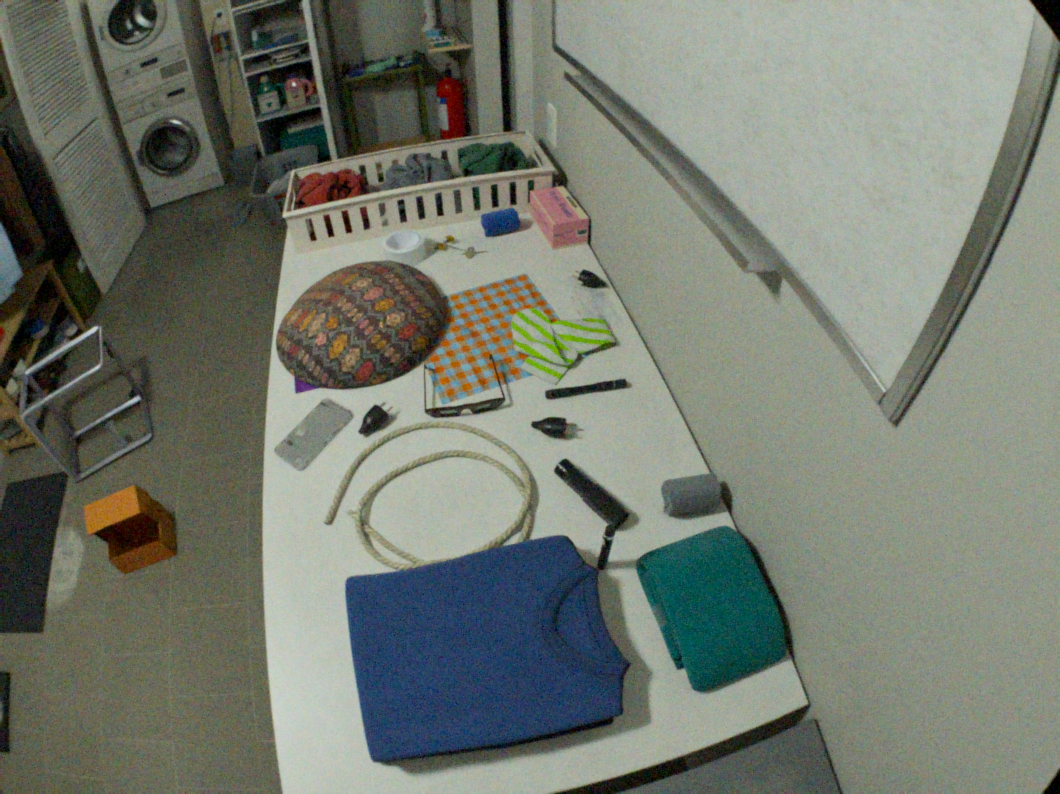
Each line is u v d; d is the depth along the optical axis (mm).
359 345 1073
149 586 1627
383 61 2713
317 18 2528
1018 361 316
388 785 638
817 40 427
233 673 1458
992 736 327
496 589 772
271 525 903
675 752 658
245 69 2839
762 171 606
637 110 896
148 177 3153
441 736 634
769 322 696
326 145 3445
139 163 3050
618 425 1019
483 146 1435
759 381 751
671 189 883
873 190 433
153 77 2646
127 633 1507
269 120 3469
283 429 1034
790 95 504
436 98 3032
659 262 1005
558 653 710
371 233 1412
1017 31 204
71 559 1668
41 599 1542
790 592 738
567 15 1077
